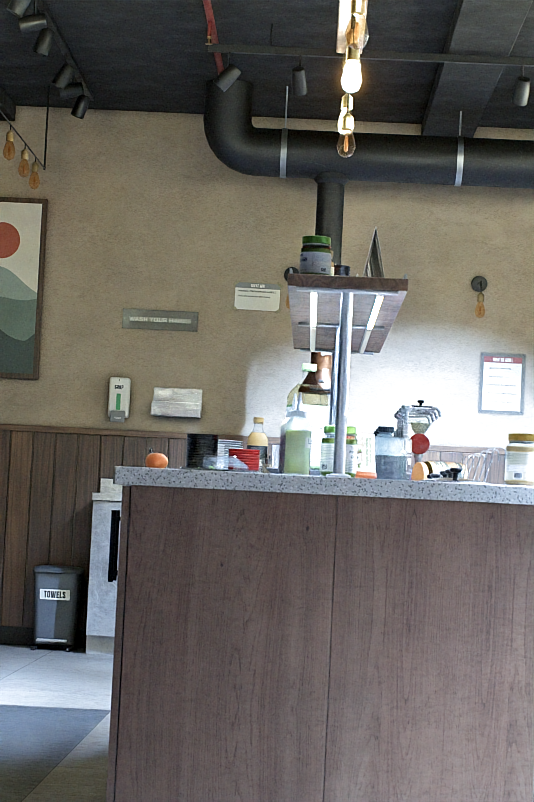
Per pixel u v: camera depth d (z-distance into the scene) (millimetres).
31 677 9467
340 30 6923
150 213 11606
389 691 4591
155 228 11600
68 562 11497
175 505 4624
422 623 4598
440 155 10582
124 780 4594
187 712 4599
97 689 9032
